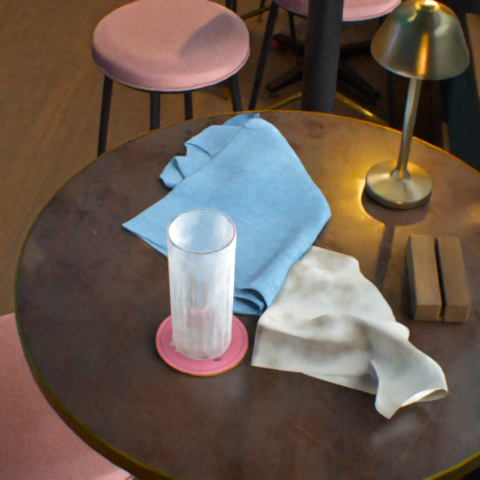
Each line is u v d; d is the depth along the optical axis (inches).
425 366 35.70
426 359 35.69
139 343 38.00
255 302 39.07
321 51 79.14
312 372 37.05
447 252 40.85
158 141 48.14
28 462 46.80
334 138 48.71
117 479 48.14
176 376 36.78
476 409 35.81
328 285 39.93
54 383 36.30
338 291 39.77
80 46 134.36
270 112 50.31
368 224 43.76
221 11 81.93
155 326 38.72
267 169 44.86
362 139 48.72
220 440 34.56
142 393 36.10
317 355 37.64
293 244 41.41
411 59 38.66
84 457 47.29
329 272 40.74
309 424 35.20
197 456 33.99
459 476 34.47
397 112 123.54
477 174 46.84
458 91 105.29
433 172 46.84
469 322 39.27
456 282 39.47
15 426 48.45
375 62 132.82
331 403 35.97
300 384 36.64
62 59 131.63
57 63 130.81
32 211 106.94
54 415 49.11
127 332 38.42
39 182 110.87
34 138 117.40
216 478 33.29
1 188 109.91
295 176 44.74
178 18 80.78
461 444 34.56
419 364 35.79
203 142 47.81
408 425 35.22
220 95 125.31
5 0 145.29
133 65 75.97
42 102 123.44
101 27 80.08
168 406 35.67
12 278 98.80
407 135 43.26
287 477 33.40
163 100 124.15
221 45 77.63
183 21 80.39
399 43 38.76
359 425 35.20
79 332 38.34
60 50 133.49
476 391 36.49
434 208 44.76
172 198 44.57
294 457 34.06
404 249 42.55
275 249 41.85
